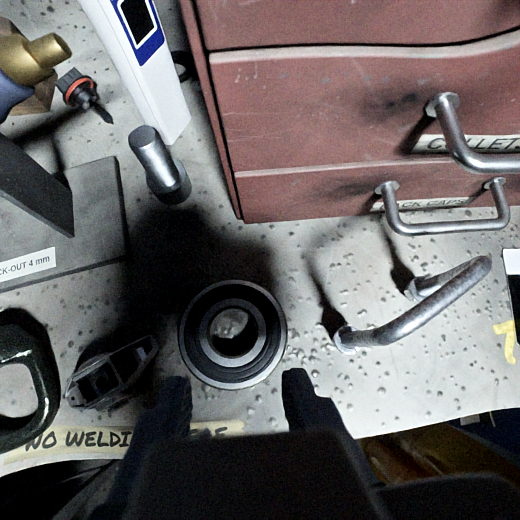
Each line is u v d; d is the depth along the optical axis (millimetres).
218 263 235
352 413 205
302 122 132
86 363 191
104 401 185
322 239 238
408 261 232
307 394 119
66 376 214
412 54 100
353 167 169
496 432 393
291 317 223
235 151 147
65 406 208
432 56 100
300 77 109
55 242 232
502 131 141
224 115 124
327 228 241
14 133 274
